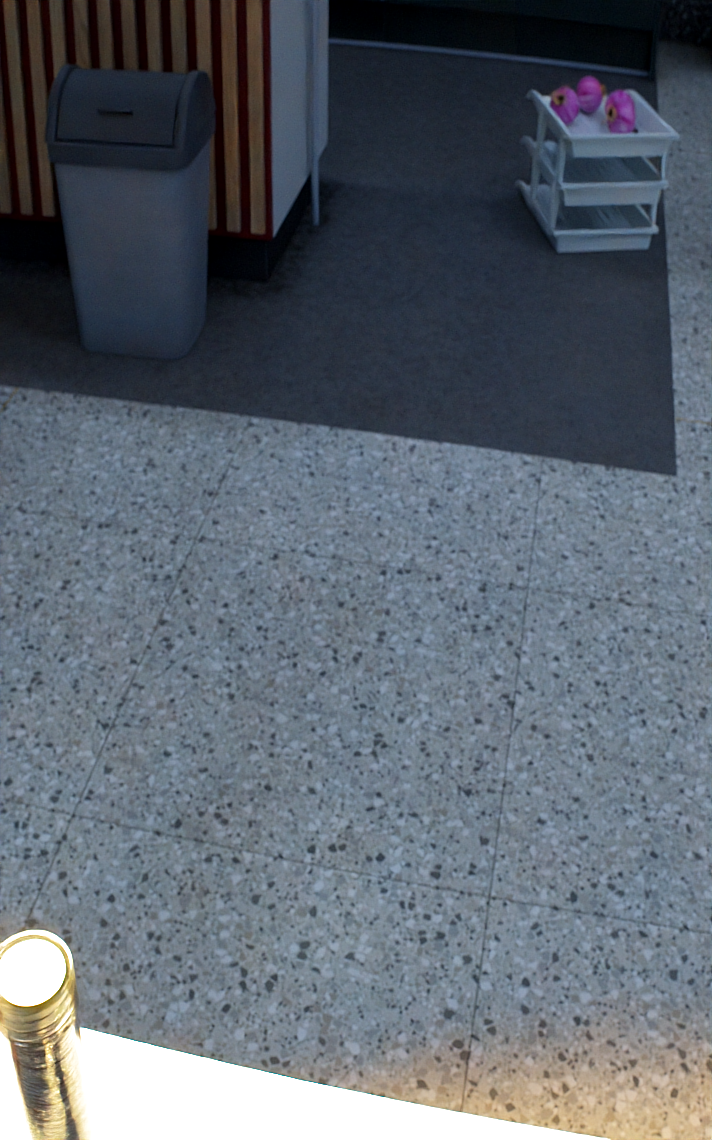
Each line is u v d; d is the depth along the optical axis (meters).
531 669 1.975
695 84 4.286
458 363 2.699
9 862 1.662
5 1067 0.406
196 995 1.517
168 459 2.400
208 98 2.561
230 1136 0.391
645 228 3.148
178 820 1.729
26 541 2.199
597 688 1.945
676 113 4.027
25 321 2.823
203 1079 0.406
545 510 2.298
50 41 2.763
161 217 2.516
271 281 2.982
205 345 2.740
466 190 3.438
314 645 2.008
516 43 4.375
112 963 1.548
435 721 1.885
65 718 1.871
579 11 4.214
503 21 4.348
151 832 1.711
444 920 1.612
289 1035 1.479
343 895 1.639
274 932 1.592
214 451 2.423
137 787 1.772
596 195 3.057
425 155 3.636
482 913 1.621
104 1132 0.390
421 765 1.817
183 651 1.991
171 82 2.467
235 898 1.631
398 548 2.203
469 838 1.716
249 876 1.659
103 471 2.367
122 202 2.515
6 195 2.944
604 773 1.810
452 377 2.653
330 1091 0.405
